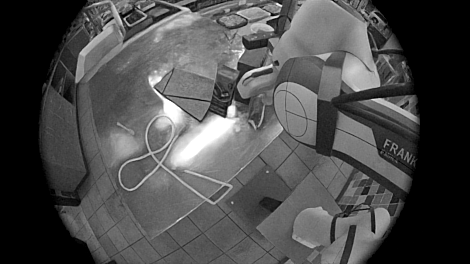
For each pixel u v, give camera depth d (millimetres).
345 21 91
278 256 1034
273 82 290
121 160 493
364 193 848
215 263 1015
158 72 647
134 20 722
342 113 86
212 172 491
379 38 1790
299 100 114
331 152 112
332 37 122
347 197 1059
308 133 121
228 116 564
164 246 1056
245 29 823
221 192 1290
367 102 67
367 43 94
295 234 462
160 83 618
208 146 523
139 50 725
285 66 131
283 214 515
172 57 683
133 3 1067
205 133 539
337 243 196
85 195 1143
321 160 1391
